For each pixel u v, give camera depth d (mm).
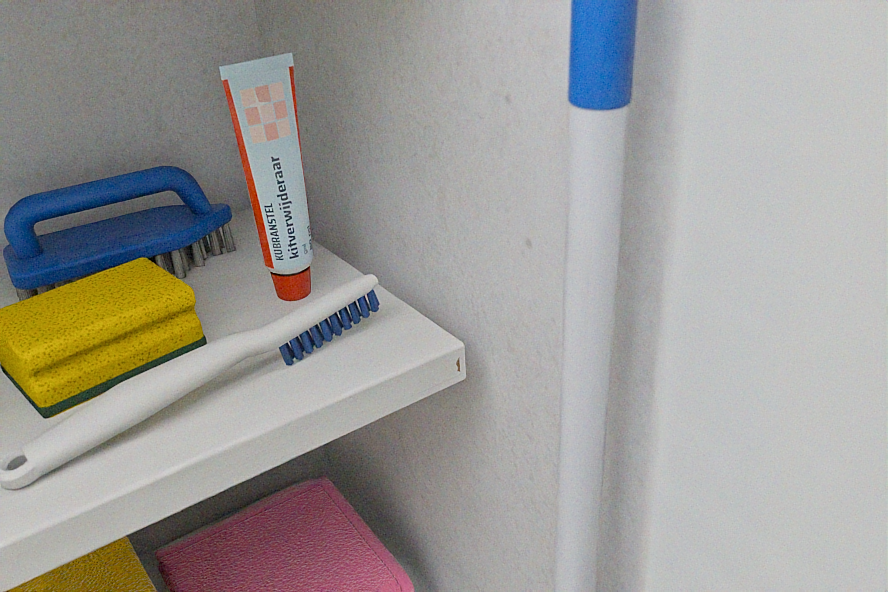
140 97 589
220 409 427
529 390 470
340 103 549
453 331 521
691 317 125
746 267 113
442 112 452
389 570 626
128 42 571
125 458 396
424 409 594
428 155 478
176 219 567
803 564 122
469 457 559
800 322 109
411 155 494
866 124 93
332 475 820
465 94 429
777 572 127
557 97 372
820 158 99
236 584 622
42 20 535
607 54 294
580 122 311
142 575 547
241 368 460
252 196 489
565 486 394
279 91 475
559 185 390
